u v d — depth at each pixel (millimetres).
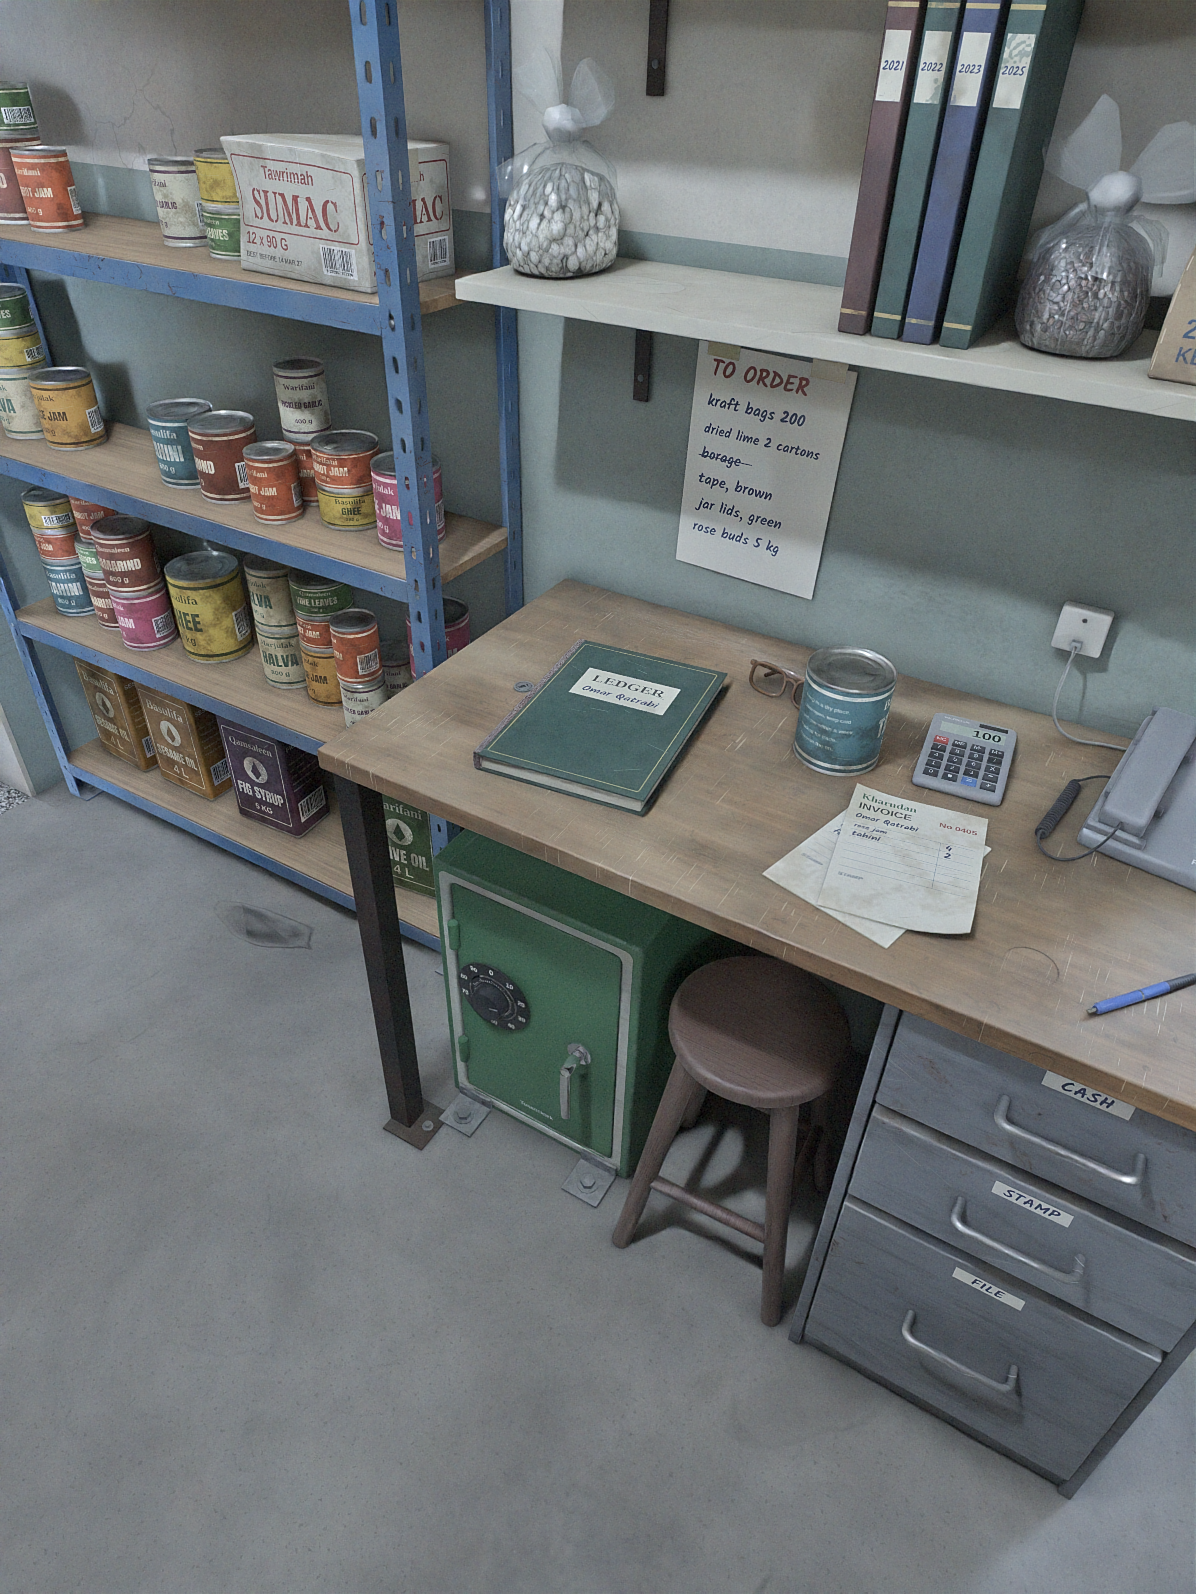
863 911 1005
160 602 1945
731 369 1287
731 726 1271
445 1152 1639
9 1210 1542
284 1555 1207
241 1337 1403
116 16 1487
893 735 1264
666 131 1185
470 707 1291
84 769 2268
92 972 1924
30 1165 1603
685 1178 1613
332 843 2086
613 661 1344
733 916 1001
